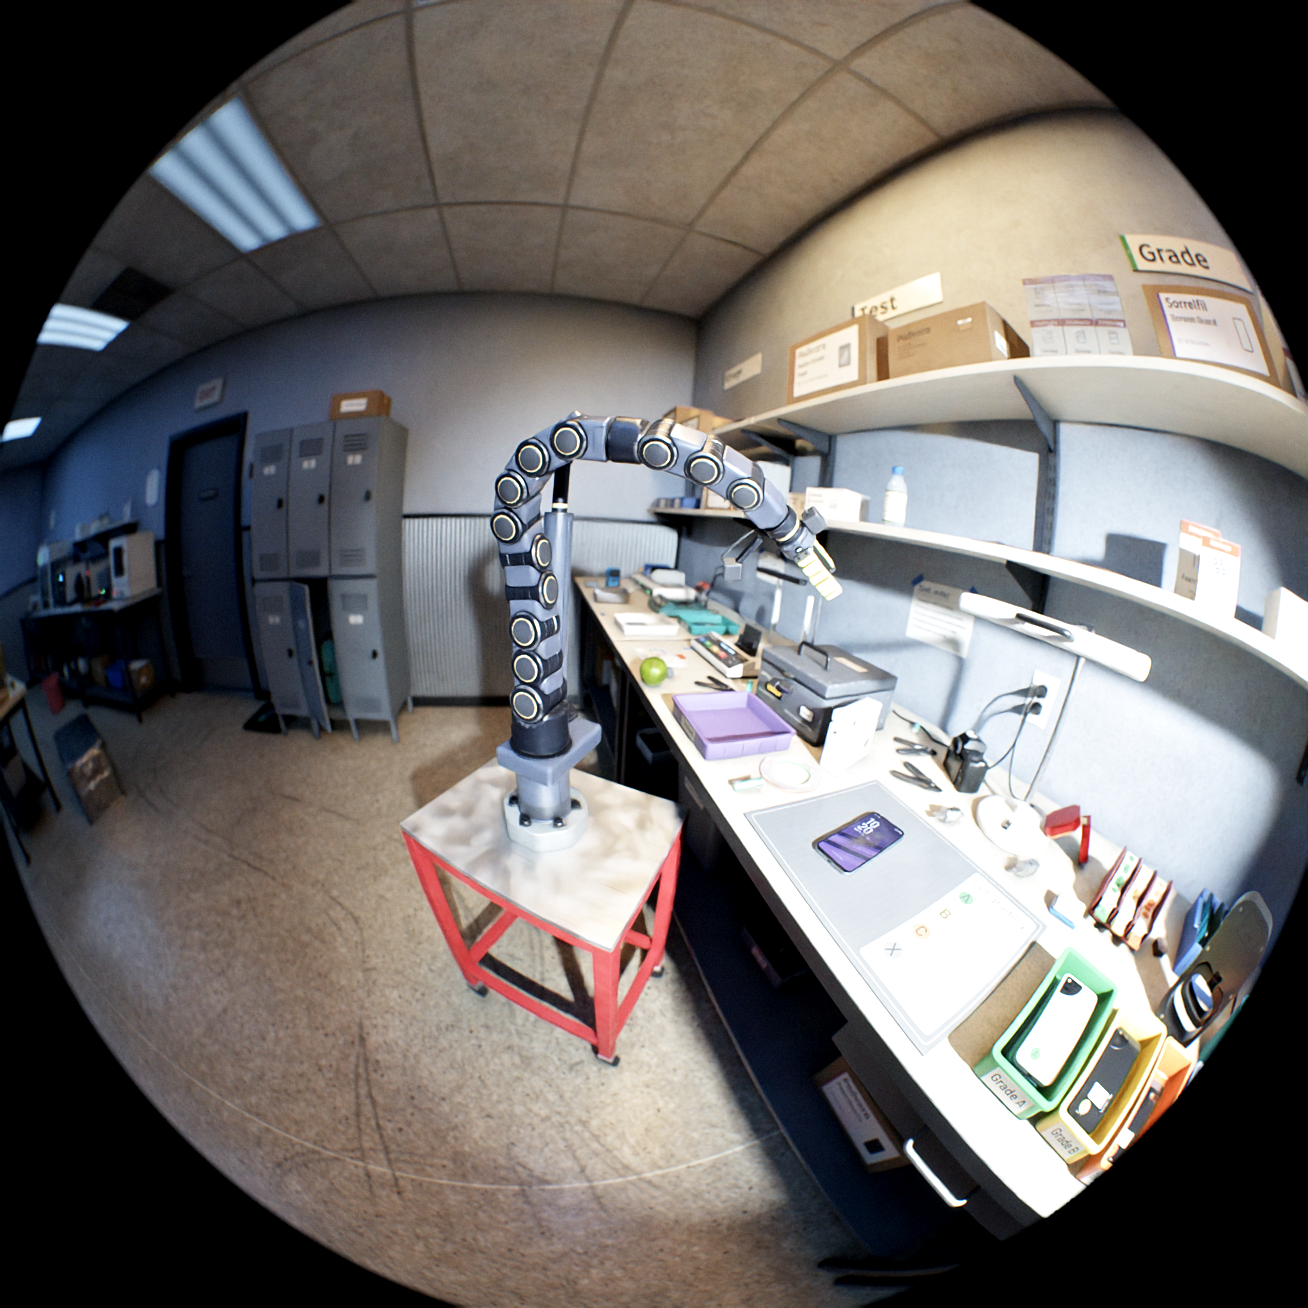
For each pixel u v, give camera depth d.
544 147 0.717
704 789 0.646
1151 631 0.347
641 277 1.818
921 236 0.666
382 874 1.153
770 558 1.711
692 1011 0.877
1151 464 0.297
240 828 0.994
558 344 2.141
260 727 1.714
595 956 0.493
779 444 1.479
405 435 1.920
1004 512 0.693
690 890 1.142
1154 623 0.340
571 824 0.668
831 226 1.009
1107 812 0.397
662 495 2.649
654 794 1.652
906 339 0.645
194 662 1.778
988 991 0.221
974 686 0.797
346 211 0.714
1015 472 0.645
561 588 0.689
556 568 0.675
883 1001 0.256
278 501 1.404
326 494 1.530
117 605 0.859
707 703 0.917
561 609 0.699
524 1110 0.487
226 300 0.777
